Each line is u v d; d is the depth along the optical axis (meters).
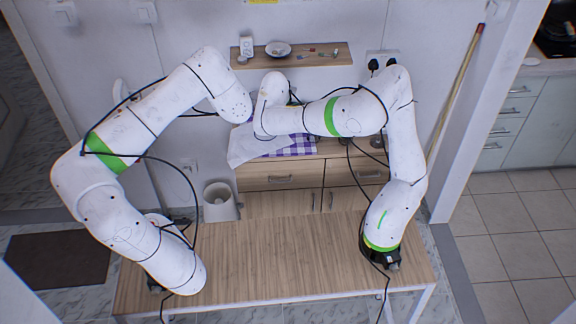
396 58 1.914
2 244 2.536
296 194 2.044
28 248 2.512
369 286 1.519
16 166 2.948
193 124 2.148
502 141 2.623
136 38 1.782
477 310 2.277
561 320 1.458
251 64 1.754
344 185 2.022
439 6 1.784
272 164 1.878
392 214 1.422
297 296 1.496
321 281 1.531
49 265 2.439
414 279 1.537
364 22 1.810
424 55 1.955
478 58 1.918
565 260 2.478
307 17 1.774
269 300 1.496
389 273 1.553
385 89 1.257
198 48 1.839
